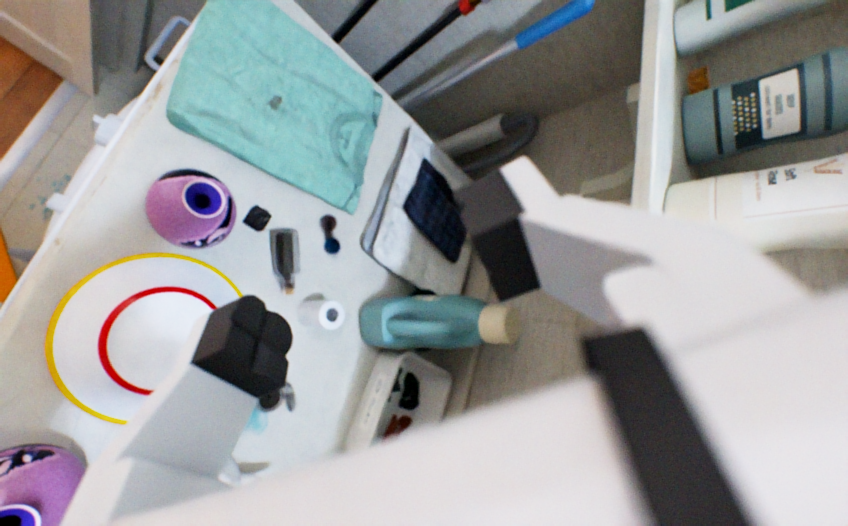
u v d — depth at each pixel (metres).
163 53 1.052
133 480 0.052
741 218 0.304
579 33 0.687
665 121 0.387
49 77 0.960
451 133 1.058
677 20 0.460
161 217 0.379
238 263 0.498
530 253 0.056
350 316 0.629
